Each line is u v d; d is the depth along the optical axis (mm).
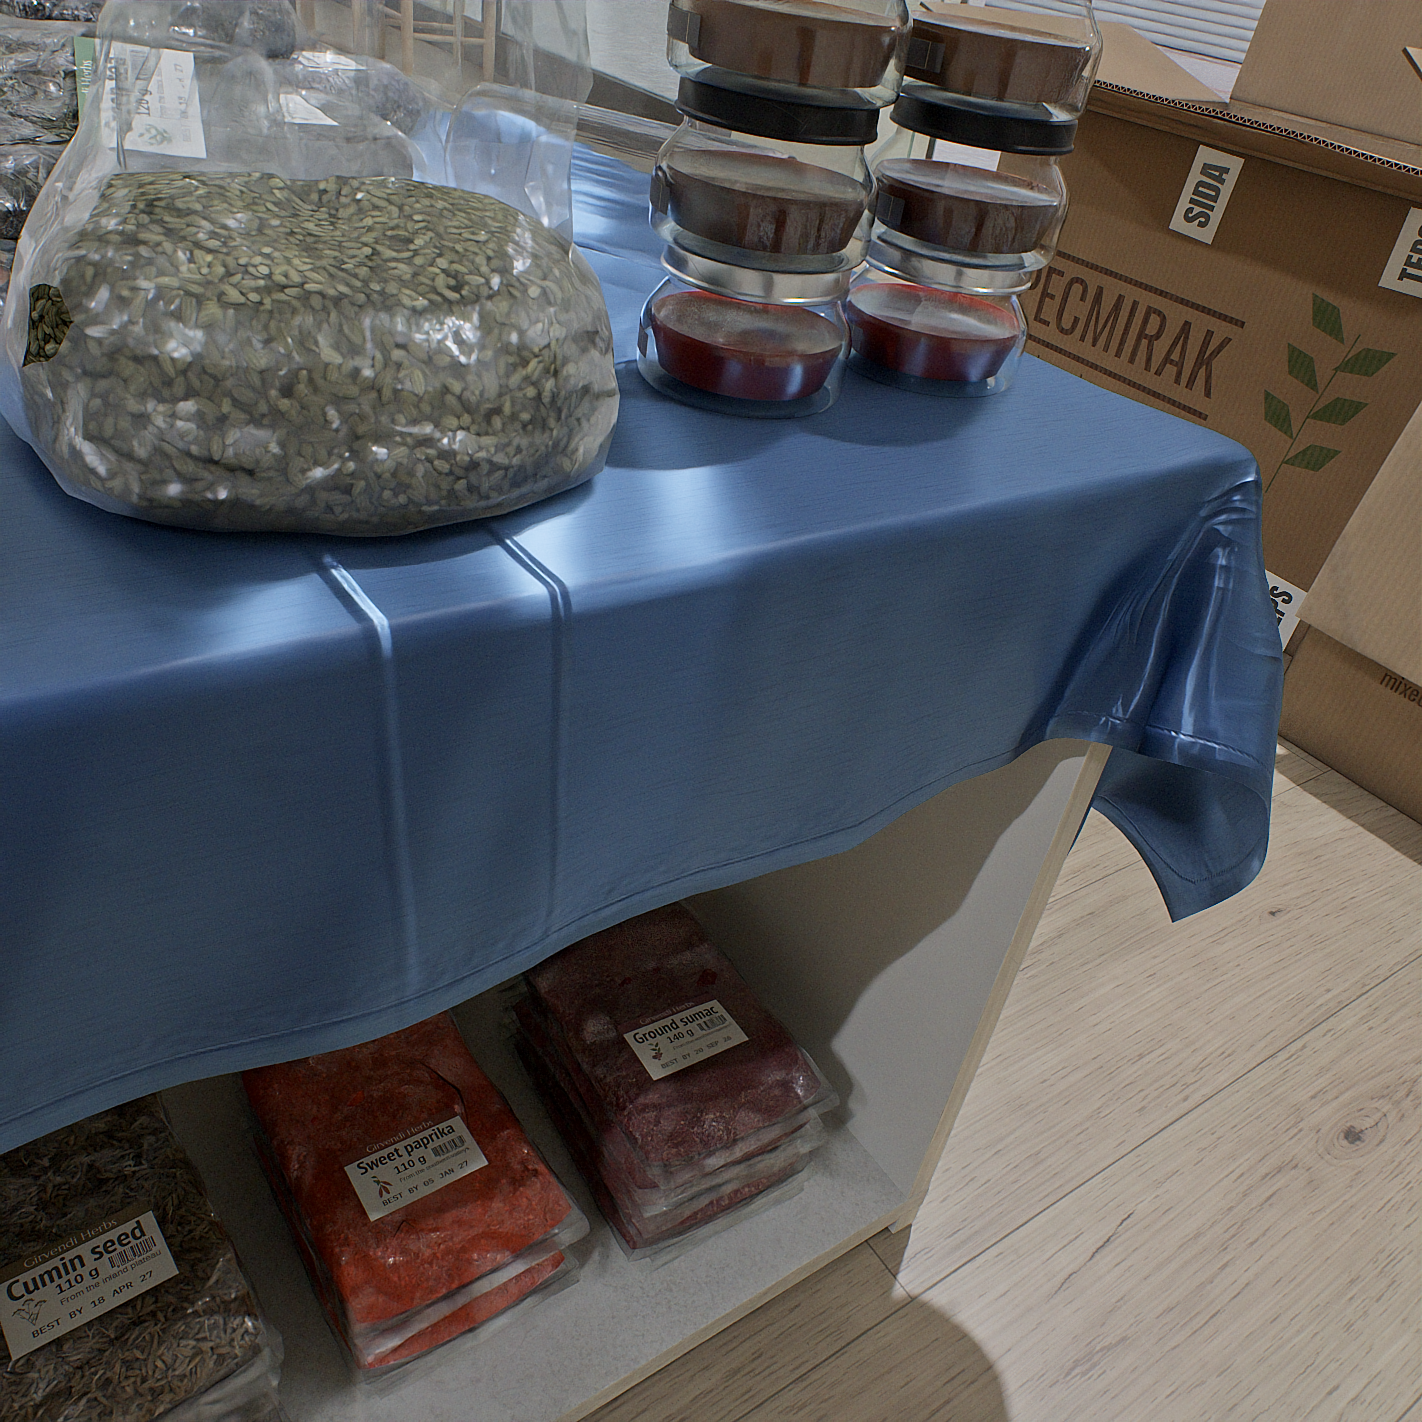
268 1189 641
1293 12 1657
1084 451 414
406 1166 576
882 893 641
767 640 329
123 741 236
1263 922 998
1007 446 408
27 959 248
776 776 363
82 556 268
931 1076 644
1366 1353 696
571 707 300
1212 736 435
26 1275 472
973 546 364
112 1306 467
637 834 343
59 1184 506
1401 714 1135
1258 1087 849
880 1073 682
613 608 293
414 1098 611
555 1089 679
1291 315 1300
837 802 389
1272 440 1350
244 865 266
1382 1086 867
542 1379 581
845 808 393
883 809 411
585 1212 655
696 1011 654
